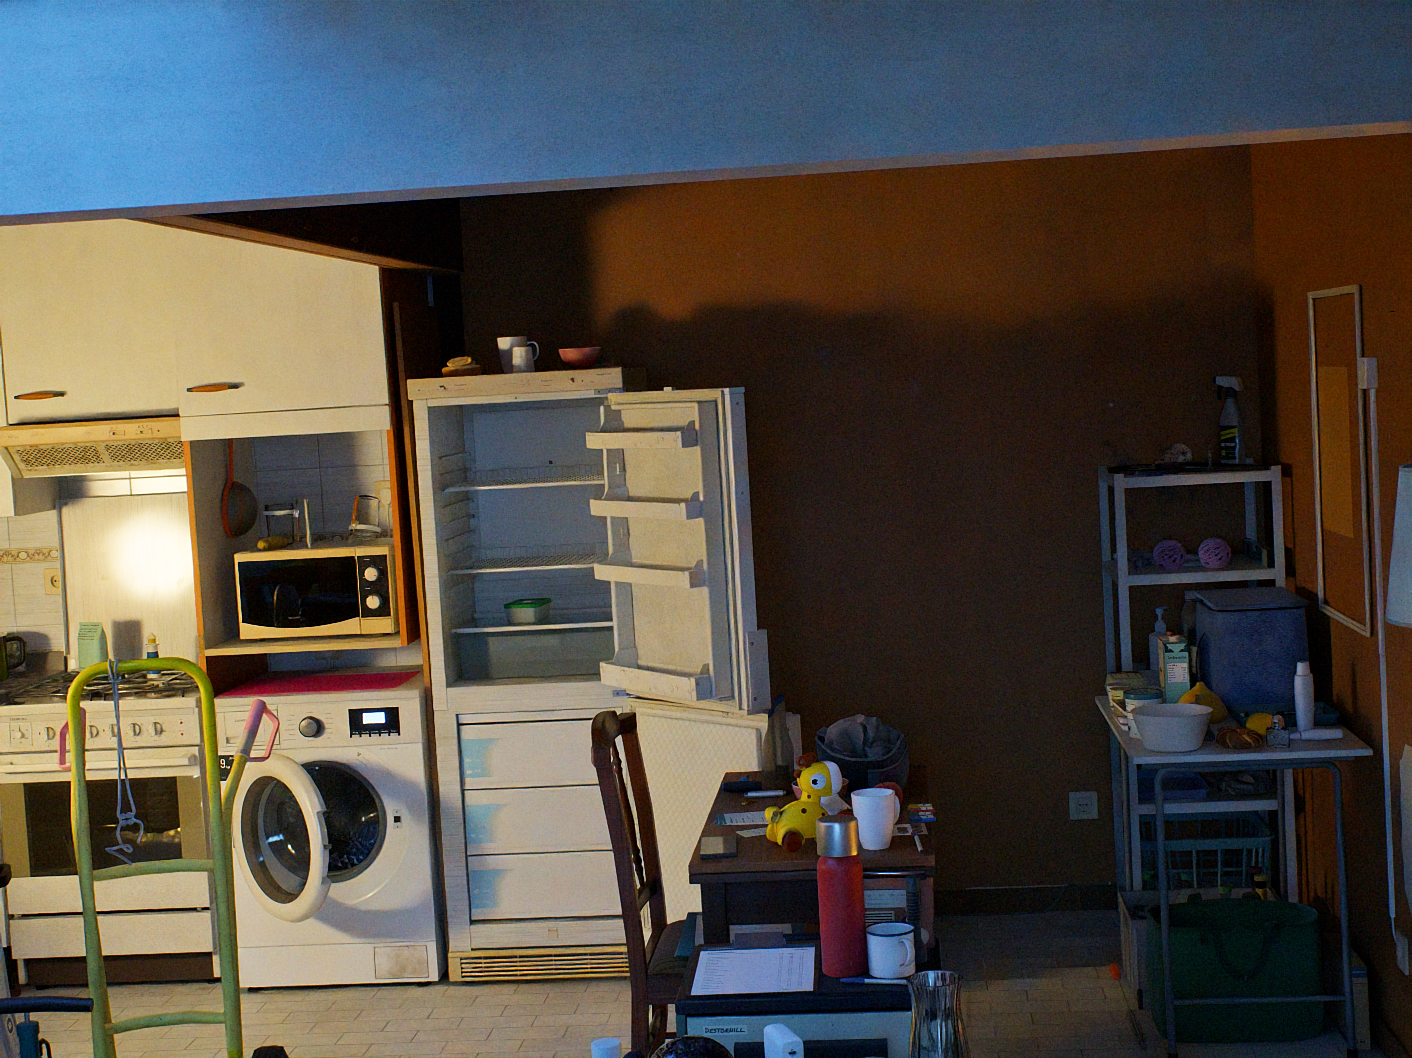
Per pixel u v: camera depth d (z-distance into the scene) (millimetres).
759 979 3713
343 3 3486
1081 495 6339
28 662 6650
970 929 6283
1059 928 6240
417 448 5898
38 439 6101
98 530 6583
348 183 3508
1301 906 5276
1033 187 6283
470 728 5960
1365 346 4848
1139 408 6304
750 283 6379
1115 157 6255
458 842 5974
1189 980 5118
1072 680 6383
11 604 6663
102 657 6404
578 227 6413
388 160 3499
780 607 6446
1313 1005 5105
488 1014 5716
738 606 5347
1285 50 3357
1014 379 6330
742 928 4662
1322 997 4970
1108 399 6310
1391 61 3344
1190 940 5112
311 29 3494
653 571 5456
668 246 6393
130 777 6072
